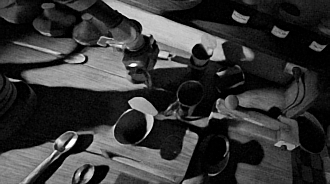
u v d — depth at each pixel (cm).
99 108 53.1
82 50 63.9
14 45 57.7
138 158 40.6
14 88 43.9
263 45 47.7
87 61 61.7
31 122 46.1
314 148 77.1
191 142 46.3
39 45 60.3
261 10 59.7
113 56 66.1
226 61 78.8
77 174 41.7
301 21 60.1
